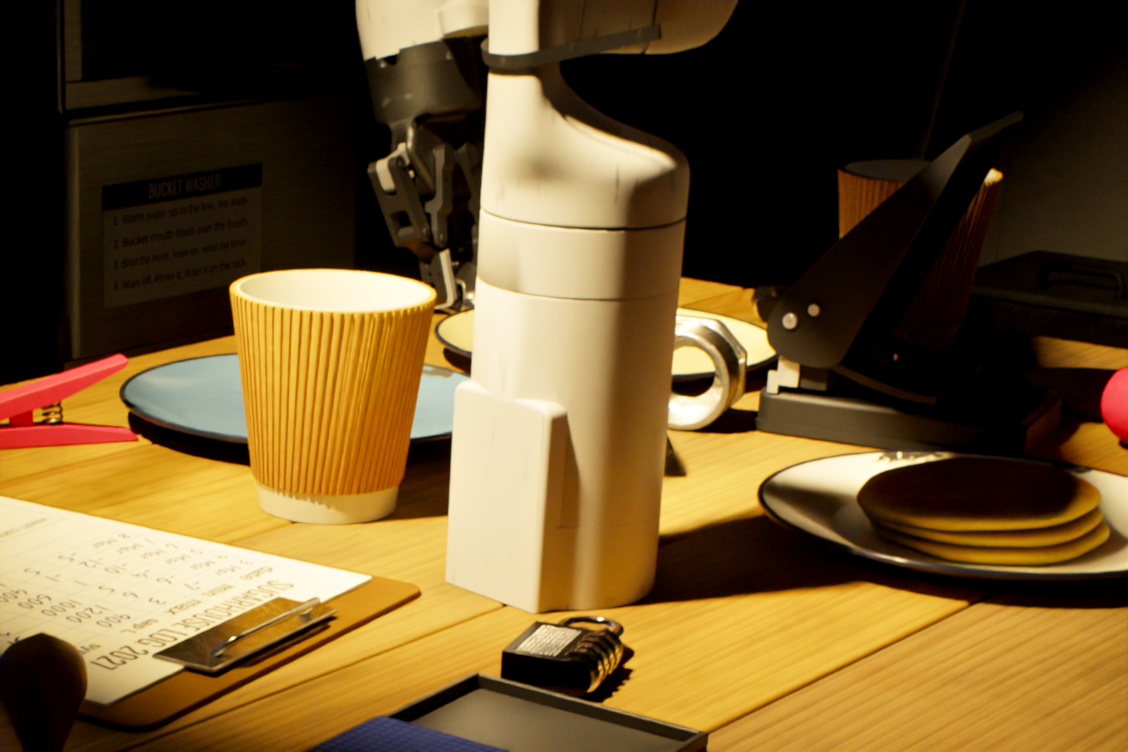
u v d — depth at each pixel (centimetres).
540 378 113.4
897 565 122.9
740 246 382.8
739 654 111.9
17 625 111.0
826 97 367.9
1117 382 145.1
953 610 118.7
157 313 328.5
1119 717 105.8
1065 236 350.6
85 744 99.6
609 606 117.3
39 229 314.3
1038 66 347.2
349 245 355.2
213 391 152.2
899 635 115.1
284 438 127.0
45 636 87.8
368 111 353.9
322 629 112.5
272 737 100.9
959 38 353.2
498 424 115.3
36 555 120.6
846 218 168.6
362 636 112.7
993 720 105.1
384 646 111.6
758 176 378.0
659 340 114.1
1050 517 123.2
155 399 147.7
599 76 391.1
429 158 174.4
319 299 132.7
